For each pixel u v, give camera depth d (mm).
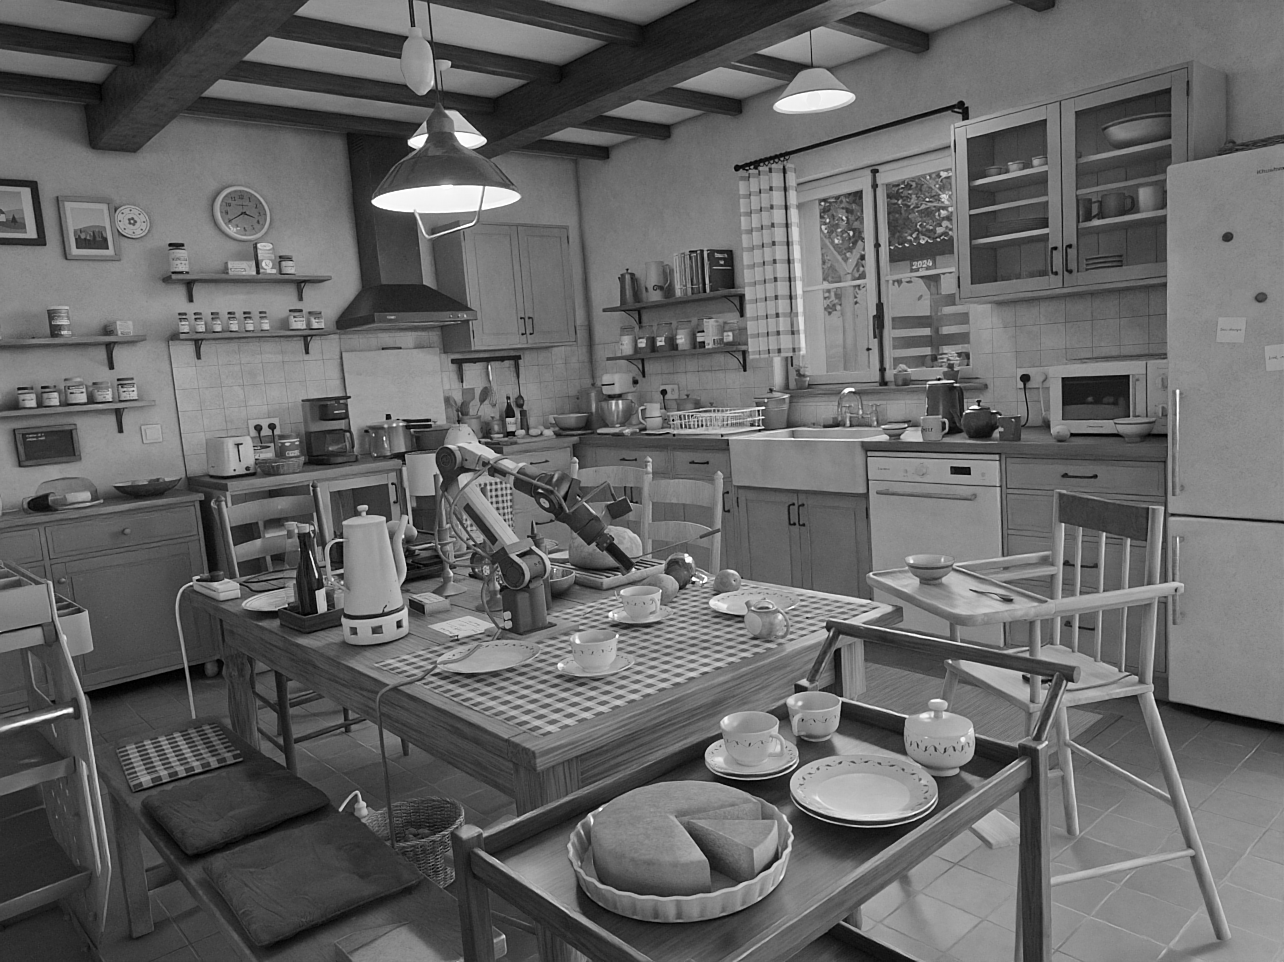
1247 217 2786
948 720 1341
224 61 3278
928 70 4165
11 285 4107
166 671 4215
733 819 1175
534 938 2159
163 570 4188
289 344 4913
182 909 2391
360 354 5142
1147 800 2581
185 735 2350
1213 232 2858
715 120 5143
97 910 1526
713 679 1609
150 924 2297
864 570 4088
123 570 4082
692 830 1143
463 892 1186
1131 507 1960
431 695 1634
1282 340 2763
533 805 1479
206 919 2337
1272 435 2815
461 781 3027
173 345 4543
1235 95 3309
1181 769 2747
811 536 4293
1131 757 2847
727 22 3452
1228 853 2295
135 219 4398
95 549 4006
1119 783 2690
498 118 4619
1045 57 3779
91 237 4286
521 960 2081
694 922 1034
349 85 4142
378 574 1973
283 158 4856
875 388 4564
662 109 5059
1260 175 2747
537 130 4527
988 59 3955
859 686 2004
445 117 2172
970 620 1772
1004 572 2184
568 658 1729
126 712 3944
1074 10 3672
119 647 4085
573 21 3554
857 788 1285
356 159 5014
